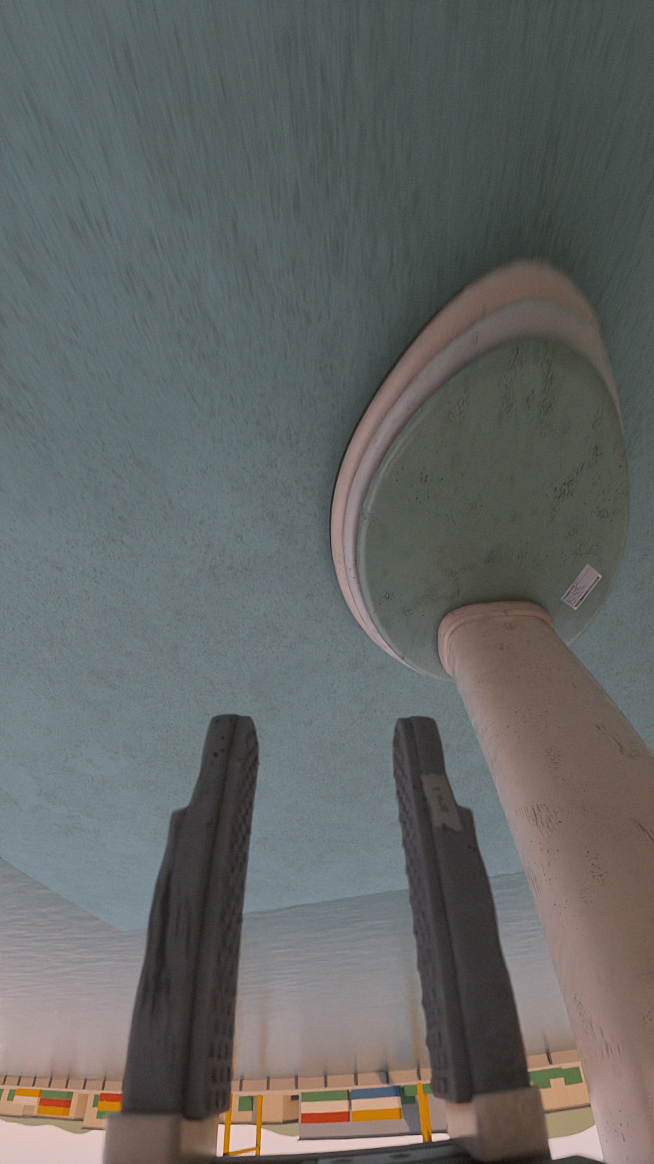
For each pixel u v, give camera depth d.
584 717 0.305
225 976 0.071
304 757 0.861
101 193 0.287
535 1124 0.056
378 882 1.362
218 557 0.499
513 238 0.301
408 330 0.324
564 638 0.481
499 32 0.268
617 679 0.710
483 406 0.276
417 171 0.283
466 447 0.301
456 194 0.289
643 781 0.260
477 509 0.349
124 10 0.262
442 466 0.315
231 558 0.503
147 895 1.335
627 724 0.302
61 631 0.554
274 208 0.288
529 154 0.285
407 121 0.275
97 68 0.269
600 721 0.301
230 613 0.576
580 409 0.279
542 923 0.269
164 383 0.341
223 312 0.314
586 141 0.286
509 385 0.267
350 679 0.703
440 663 0.514
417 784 0.089
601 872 0.228
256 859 1.193
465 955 0.069
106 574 0.493
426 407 0.280
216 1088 0.062
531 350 0.256
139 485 0.407
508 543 0.379
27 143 0.282
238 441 0.383
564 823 0.255
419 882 0.082
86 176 0.285
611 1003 0.194
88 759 0.799
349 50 0.266
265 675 0.681
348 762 0.883
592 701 0.317
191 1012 0.061
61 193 0.289
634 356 0.346
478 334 0.267
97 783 0.864
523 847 0.290
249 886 1.329
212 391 0.347
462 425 0.287
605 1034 0.192
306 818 1.044
